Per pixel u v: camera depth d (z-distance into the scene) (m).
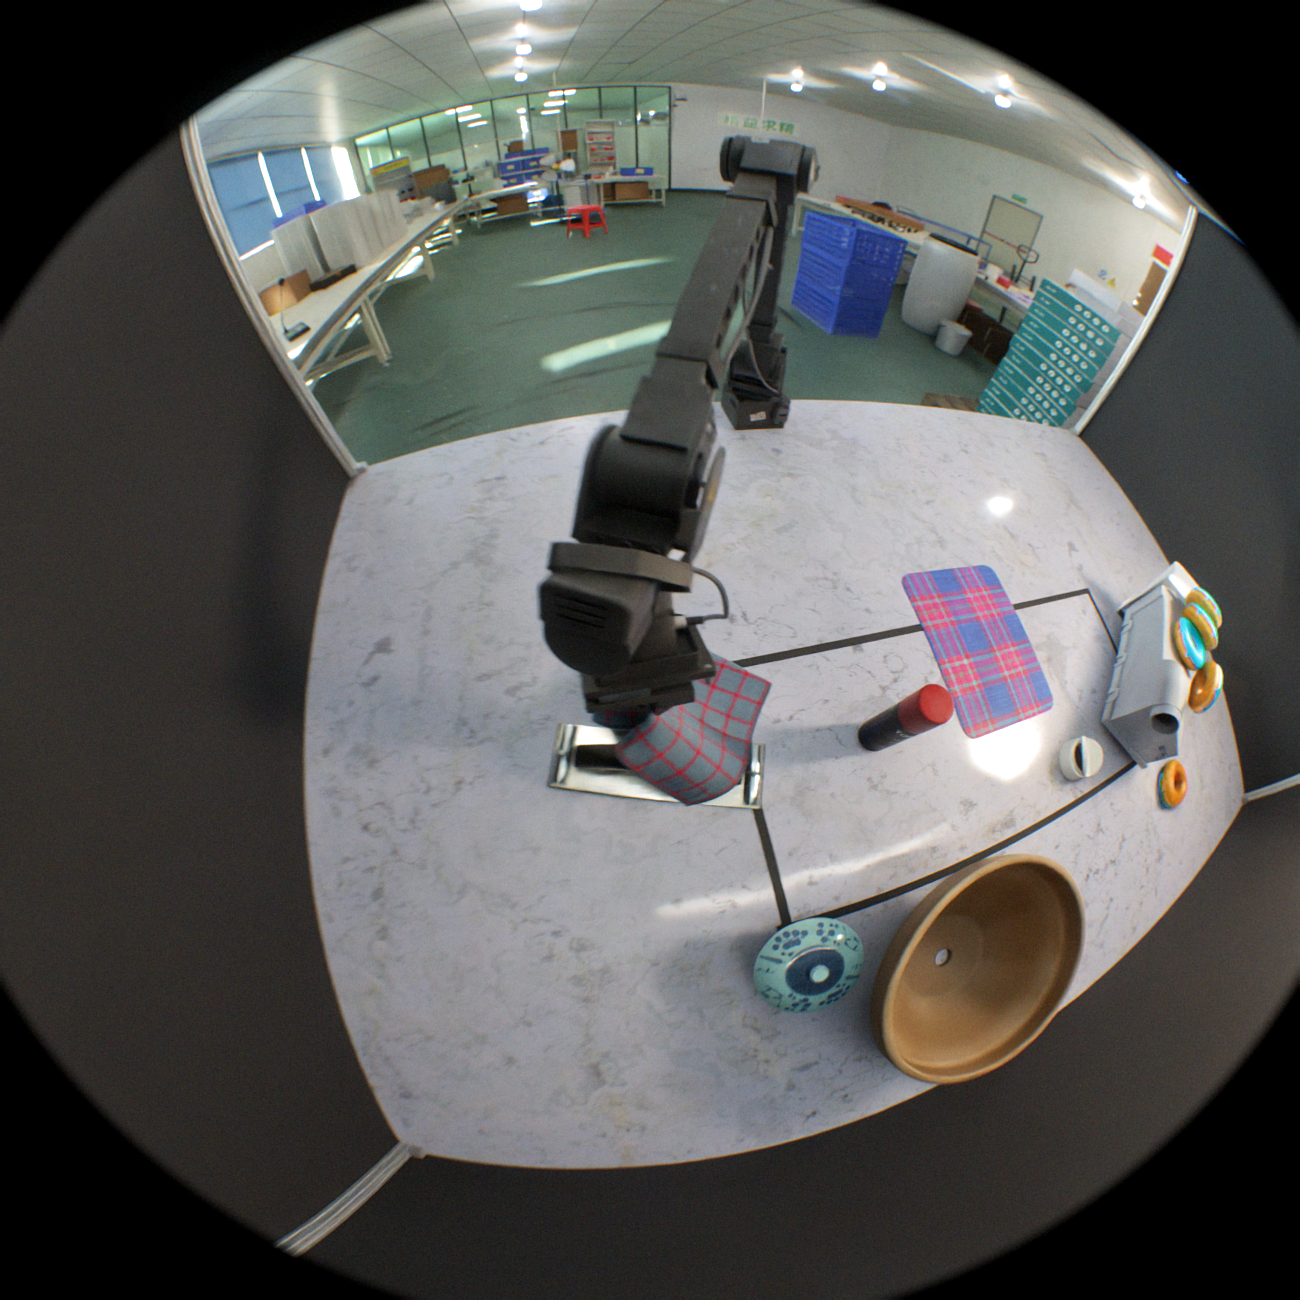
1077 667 0.538
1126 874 0.386
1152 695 0.383
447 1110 0.300
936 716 0.368
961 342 2.276
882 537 0.633
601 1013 0.381
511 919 0.428
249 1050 0.180
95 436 0.150
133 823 0.194
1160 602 0.445
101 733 0.183
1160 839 0.396
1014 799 0.463
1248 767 0.376
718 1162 0.262
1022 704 0.516
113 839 0.164
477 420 1.938
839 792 0.483
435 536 0.643
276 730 0.453
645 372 2.078
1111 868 0.396
